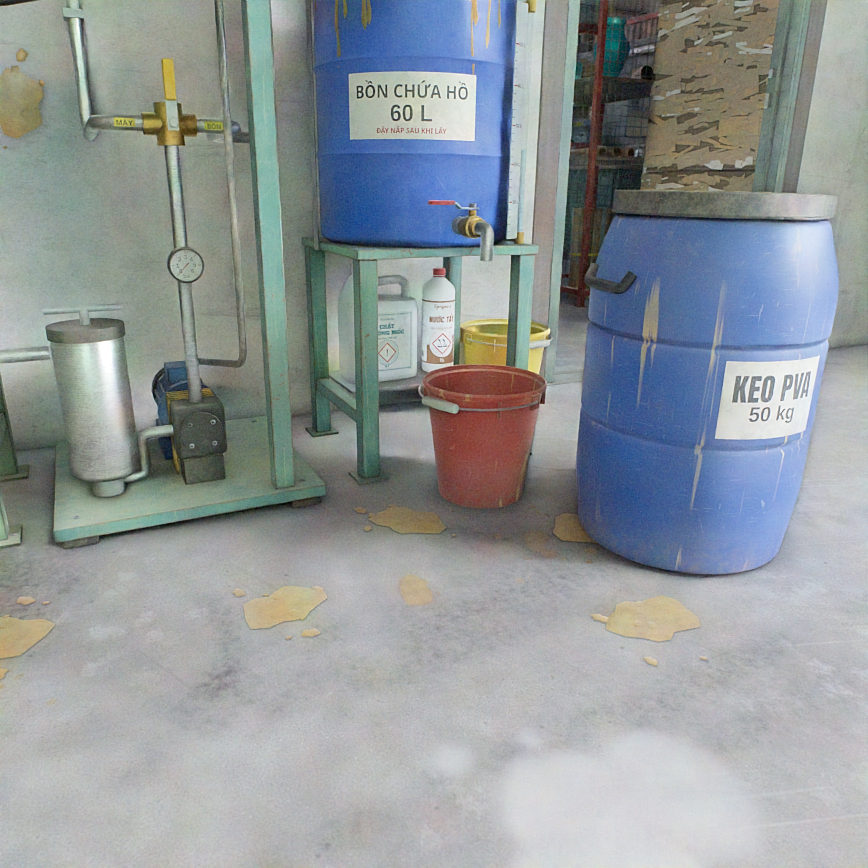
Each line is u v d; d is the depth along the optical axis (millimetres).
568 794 769
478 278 2140
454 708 895
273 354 1332
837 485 1588
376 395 1525
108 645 1006
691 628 1064
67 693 910
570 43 2041
